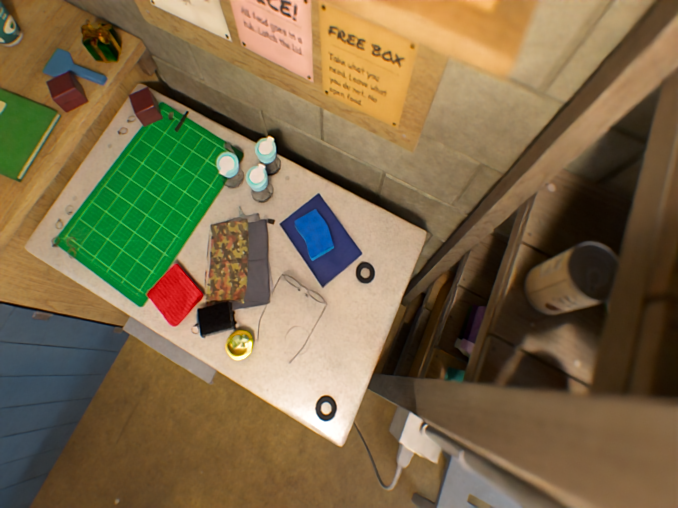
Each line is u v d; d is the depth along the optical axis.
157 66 1.111
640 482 0.179
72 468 1.531
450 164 0.802
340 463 1.536
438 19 0.265
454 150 0.764
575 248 0.467
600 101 0.425
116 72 0.980
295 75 0.758
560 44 0.480
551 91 0.539
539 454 0.262
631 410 0.201
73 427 1.471
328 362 0.827
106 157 0.968
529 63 0.523
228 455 1.544
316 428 0.791
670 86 0.359
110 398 1.606
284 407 0.802
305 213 0.913
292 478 1.521
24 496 1.357
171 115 0.993
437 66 0.563
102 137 0.984
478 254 0.905
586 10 0.434
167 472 1.527
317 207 0.917
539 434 0.272
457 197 0.907
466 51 0.268
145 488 1.511
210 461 1.538
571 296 0.472
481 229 0.794
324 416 0.787
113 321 1.440
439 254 1.104
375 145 0.886
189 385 1.620
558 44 0.481
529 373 0.533
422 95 0.629
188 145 0.974
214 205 0.931
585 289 0.457
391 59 0.596
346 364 0.826
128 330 0.863
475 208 0.894
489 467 0.342
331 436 0.786
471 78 0.591
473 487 1.307
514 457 0.291
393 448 1.551
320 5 0.577
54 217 0.922
